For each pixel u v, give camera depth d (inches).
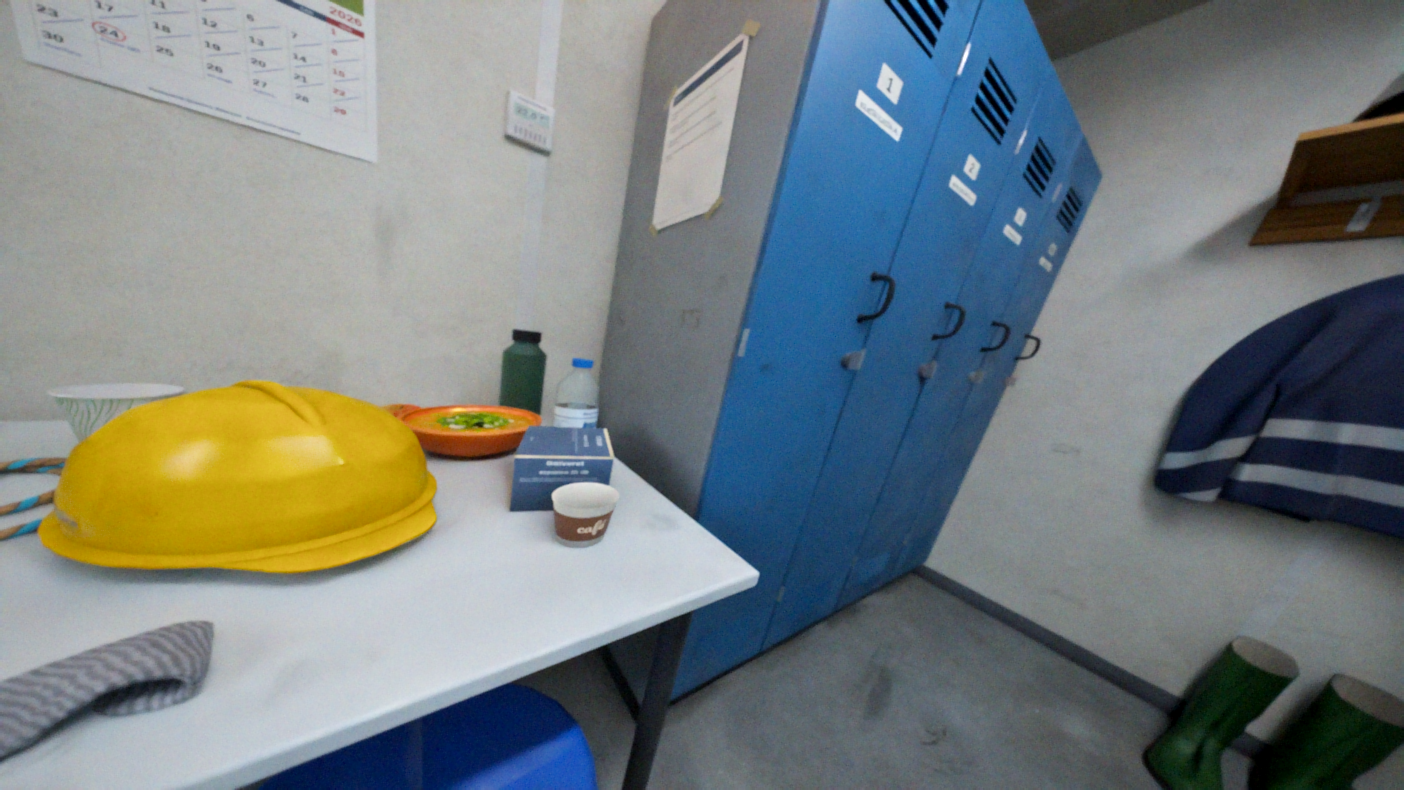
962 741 32.55
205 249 21.30
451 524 15.22
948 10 20.50
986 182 28.72
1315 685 32.18
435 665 9.19
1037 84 27.94
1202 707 33.25
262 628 9.55
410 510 14.24
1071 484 44.33
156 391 17.25
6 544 11.15
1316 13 32.45
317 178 22.70
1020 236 35.32
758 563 29.50
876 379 29.78
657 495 20.57
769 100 19.05
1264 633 34.09
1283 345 32.00
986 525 50.92
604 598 12.22
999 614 49.43
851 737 31.61
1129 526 40.69
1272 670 32.68
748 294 20.39
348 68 21.83
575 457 16.78
